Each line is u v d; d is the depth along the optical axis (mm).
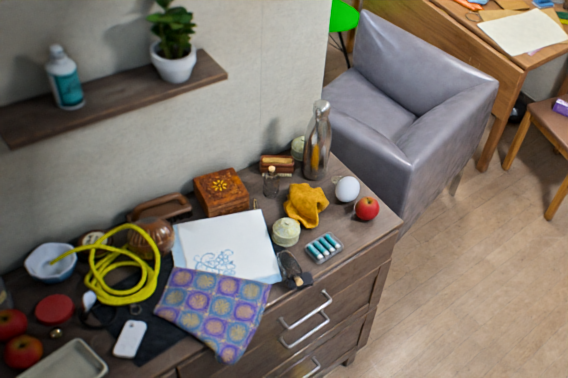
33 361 1121
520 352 2395
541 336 2470
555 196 2831
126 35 1104
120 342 1198
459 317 2441
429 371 2248
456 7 2710
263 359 1519
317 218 1501
